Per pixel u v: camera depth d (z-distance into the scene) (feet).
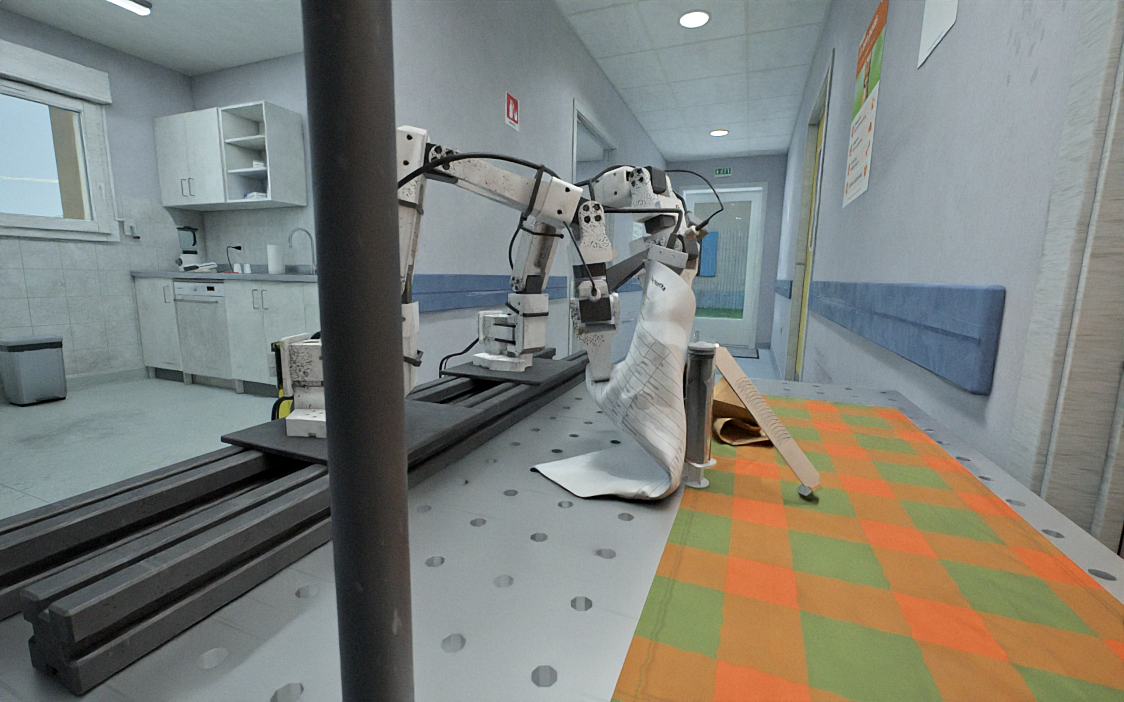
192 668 0.708
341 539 0.359
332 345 0.335
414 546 1.035
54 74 10.468
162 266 13.006
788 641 0.779
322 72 0.307
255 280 10.655
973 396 2.207
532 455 1.569
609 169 1.770
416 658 0.734
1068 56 1.704
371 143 0.321
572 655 0.746
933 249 2.837
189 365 12.043
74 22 10.506
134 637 0.711
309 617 0.817
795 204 13.178
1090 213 1.516
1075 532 1.145
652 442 1.231
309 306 10.120
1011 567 0.995
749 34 9.845
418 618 0.819
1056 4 1.800
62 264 11.118
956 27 2.751
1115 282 1.496
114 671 0.691
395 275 0.350
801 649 0.763
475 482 1.358
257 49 11.628
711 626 0.810
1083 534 1.137
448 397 1.967
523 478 1.391
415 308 1.395
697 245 1.634
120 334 12.244
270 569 0.916
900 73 3.830
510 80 7.602
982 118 2.335
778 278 18.536
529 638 0.779
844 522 1.166
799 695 0.678
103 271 11.829
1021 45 2.027
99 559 0.755
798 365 11.151
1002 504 1.278
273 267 12.203
